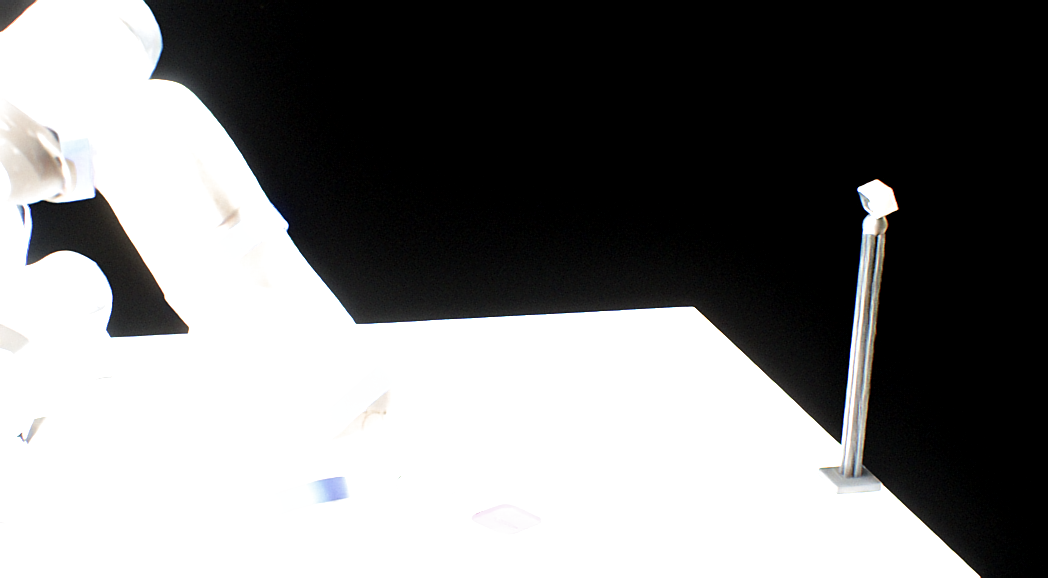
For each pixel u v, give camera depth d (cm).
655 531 221.2
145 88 152.0
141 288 293.8
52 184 150.4
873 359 332.5
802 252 322.2
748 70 309.3
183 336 276.4
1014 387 342.1
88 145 148.8
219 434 170.1
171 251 154.0
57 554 210.1
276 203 295.2
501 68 298.1
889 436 338.3
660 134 308.7
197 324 159.2
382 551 213.8
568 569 211.3
